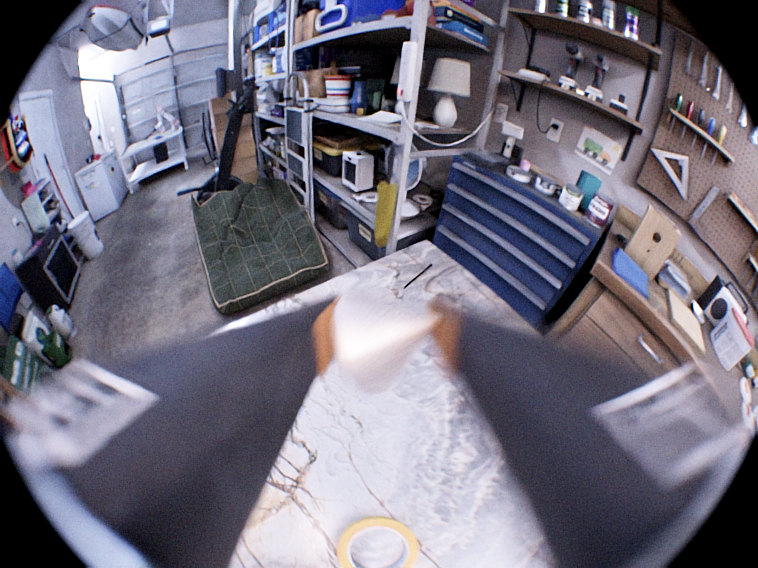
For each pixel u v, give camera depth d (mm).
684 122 315
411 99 789
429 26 650
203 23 2556
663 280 487
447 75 944
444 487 287
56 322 843
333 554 205
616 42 353
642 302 427
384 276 597
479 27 767
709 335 334
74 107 1219
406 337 89
